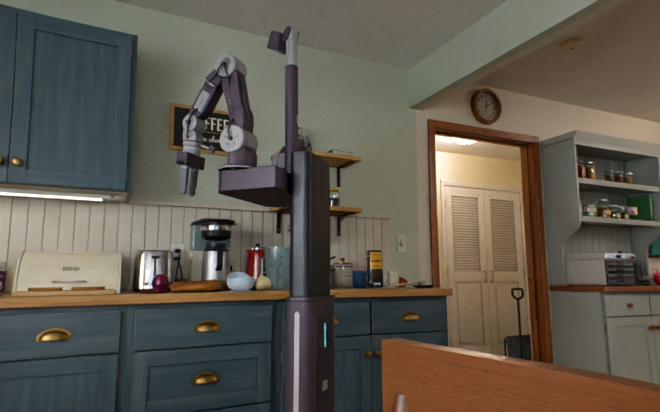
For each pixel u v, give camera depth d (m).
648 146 3.982
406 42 3.009
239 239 2.700
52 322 1.779
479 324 5.494
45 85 2.106
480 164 5.792
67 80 2.145
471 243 5.597
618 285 3.770
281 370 2.140
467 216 5.628
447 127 3.470
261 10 2.653
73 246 2.343
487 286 5.610
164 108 2.618
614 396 0.309
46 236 2.300
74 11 2.484
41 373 1.748
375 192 3.152
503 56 2.605
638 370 3.431
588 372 0.341
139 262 2.160
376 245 3.095
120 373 1.873
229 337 2.048
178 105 2.635
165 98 2.627
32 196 2.295
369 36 2.932
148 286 2.150
